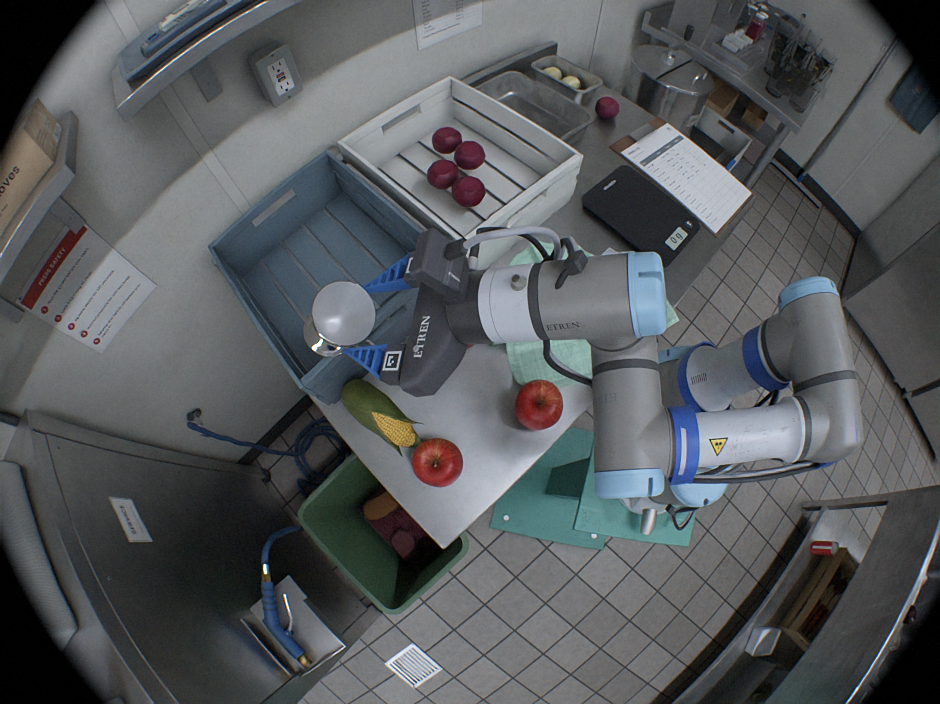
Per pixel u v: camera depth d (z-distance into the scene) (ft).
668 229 2.473
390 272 1.374
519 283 0.993
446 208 2.560
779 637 3.361
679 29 3.427
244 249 2.279
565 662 4.050
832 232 6.178
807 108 3.271
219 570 2.388
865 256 5.124
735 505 4.642
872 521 4.291
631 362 1.106
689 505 1.504
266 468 4.876
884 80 3.165
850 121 4.483
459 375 2.232
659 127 2.876
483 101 2.441
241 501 3.613
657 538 2.019
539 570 4.487
